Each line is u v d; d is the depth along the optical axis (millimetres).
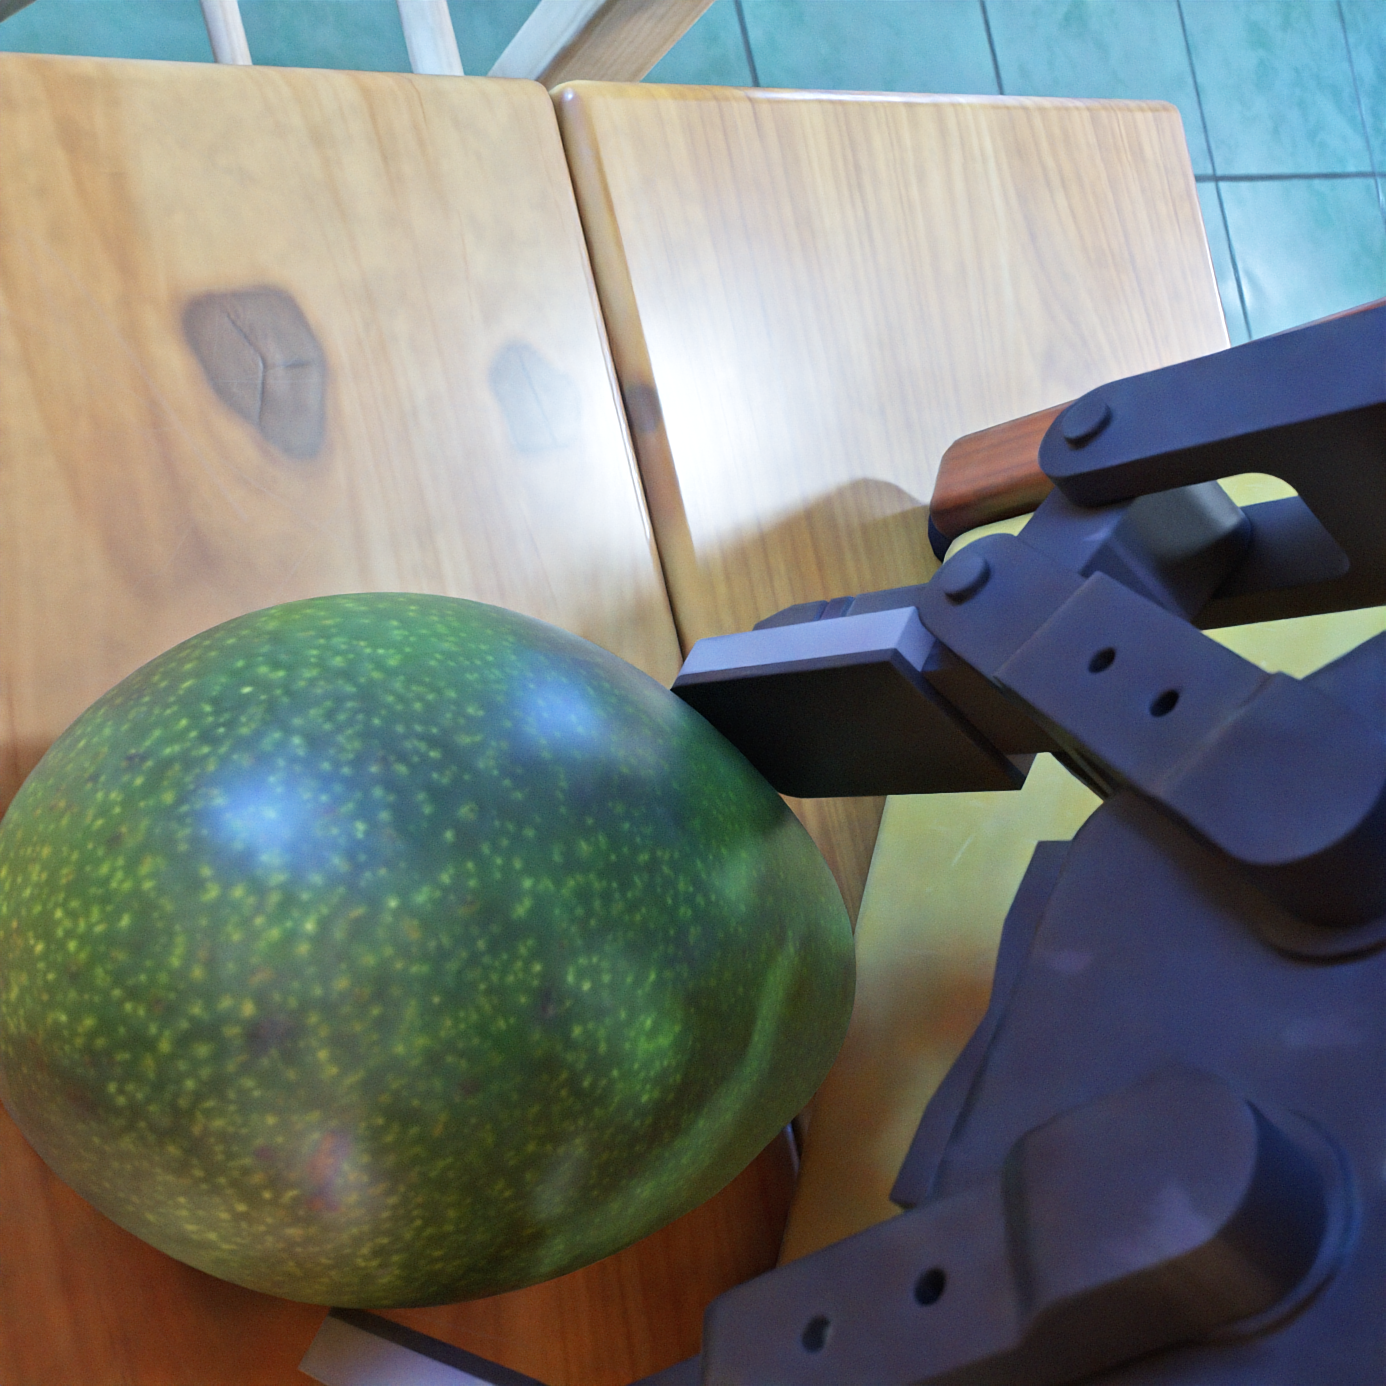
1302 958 118
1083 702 139
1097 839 138
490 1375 148
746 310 271
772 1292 123
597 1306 232
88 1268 194
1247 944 122
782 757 202
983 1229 114
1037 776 235
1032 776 236
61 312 206
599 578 248
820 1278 121
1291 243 1973
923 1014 232
